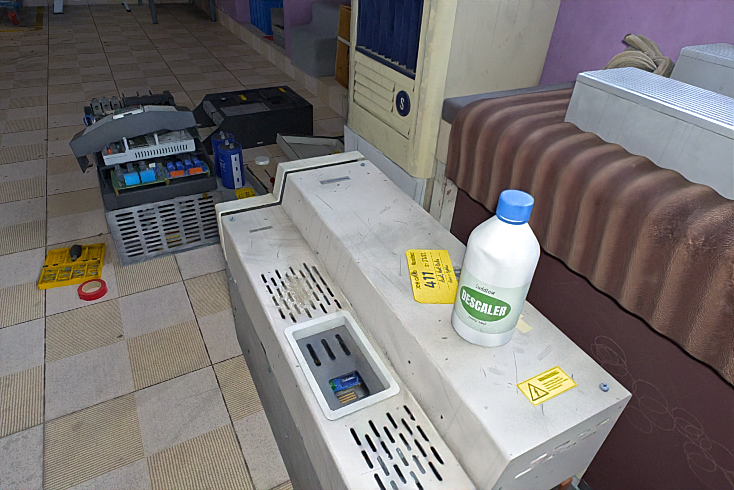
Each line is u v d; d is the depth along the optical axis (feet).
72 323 3.460
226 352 3.315
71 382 3.041
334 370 1.872
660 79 2.059
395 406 1.689
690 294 1.539
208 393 3.029
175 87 7.975
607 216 1.744
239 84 8.298
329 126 6.906
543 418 1.454
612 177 1.773
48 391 2.977
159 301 3.700
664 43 2.950
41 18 11.772
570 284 2.201
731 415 1.689
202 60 9.434
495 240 1.468
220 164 5.063
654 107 1.816
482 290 1.542
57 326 3.428
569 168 1.880
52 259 4.024
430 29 2.762
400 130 3.342
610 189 1.754
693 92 1.922
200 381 3.102
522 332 1.756
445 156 2.636
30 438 2.715
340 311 2.068
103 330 3.421
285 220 2.657
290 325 1.989
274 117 6.079
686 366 1.795
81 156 3.962
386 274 1.995
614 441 2.196
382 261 2.069
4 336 3.325
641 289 1.681
